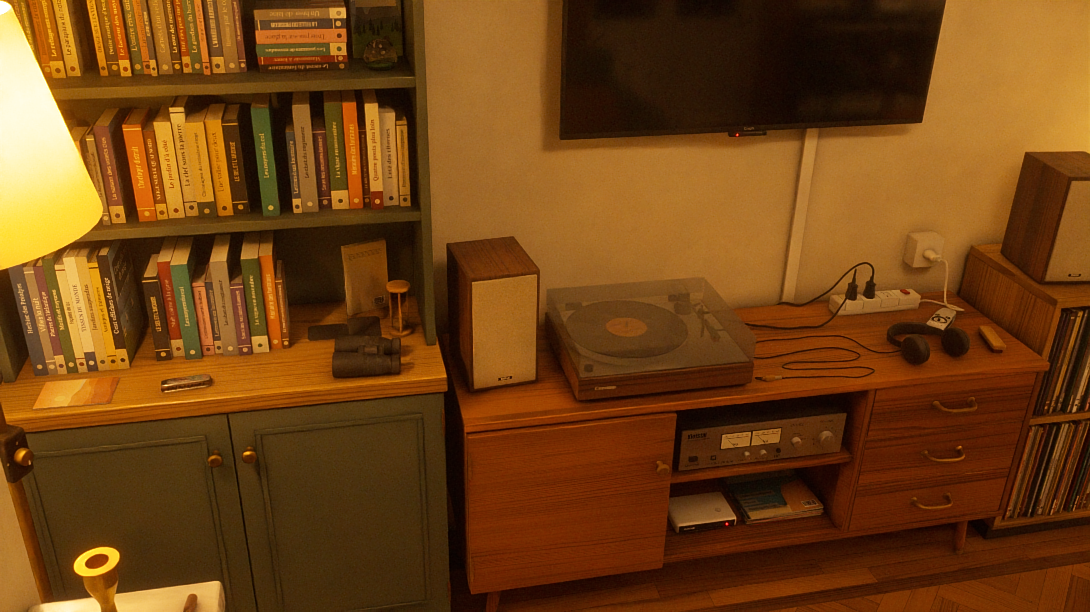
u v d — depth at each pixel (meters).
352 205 2.084
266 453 2.099
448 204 2.402
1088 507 2.839
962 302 2.753
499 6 2.216
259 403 2.034
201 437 2.044
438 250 2.450
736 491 2.668
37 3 1.831
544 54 2.287
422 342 2.239
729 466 2.417
